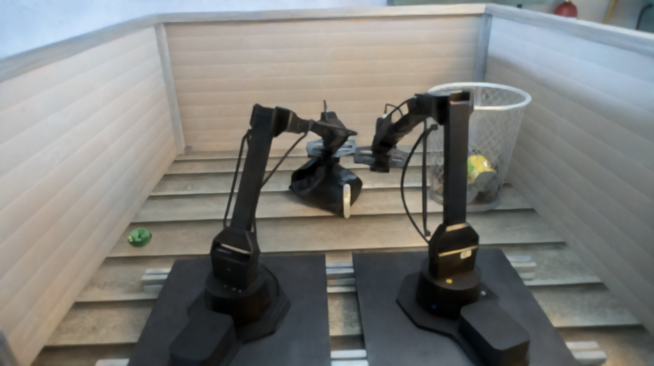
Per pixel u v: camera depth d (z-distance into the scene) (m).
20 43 2.213
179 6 2.148
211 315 0.847
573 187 1.164
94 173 1.157
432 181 1.573
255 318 0.888
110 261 1.185
